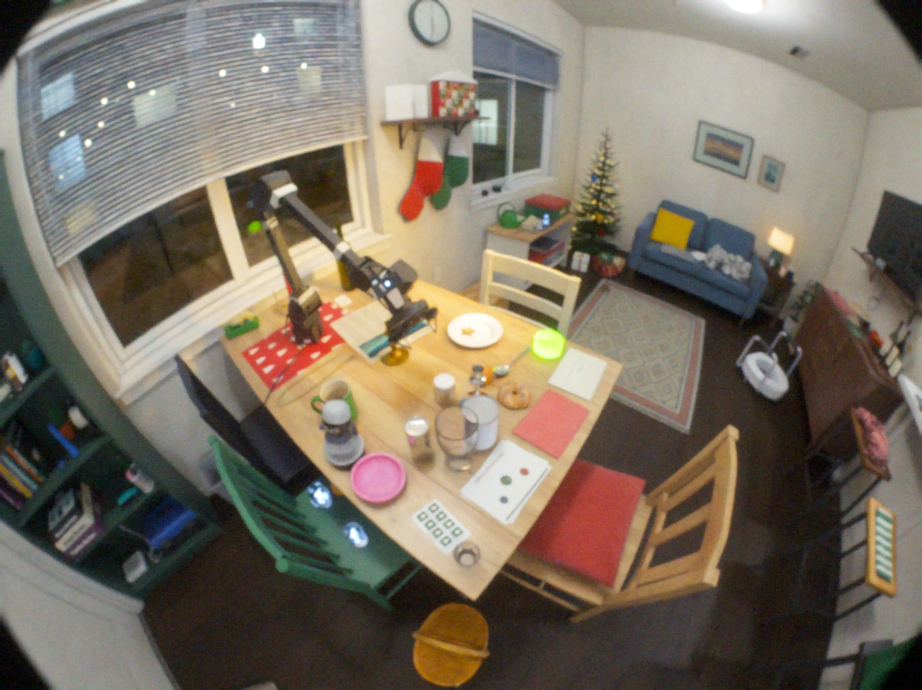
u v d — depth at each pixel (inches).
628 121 104.71
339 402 26.31
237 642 28.68
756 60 52.94
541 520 30.41
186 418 42.38
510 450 29.22
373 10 35.57
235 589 36.23
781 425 59.83
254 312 48.19
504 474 27.29
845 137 42.69
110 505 25.62
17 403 10.55
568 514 30.43
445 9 43.92
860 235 49.61
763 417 62.87
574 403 33.30
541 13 66.14
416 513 24.51
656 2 47.62
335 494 36.63
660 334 90.37
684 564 18.69
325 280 55.18
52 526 14.02
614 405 70.18
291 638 31.95
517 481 26.71
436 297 49.74
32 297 12.60
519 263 48.80
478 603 39.71
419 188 66.51
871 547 12.89
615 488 32.18
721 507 18.71
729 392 70.87
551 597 34.26
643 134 104.19
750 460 54.03
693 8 42.03
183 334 40.38
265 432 43.22
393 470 27.30
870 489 22.57
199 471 43.24
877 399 30.24
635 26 73.11
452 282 93.72
